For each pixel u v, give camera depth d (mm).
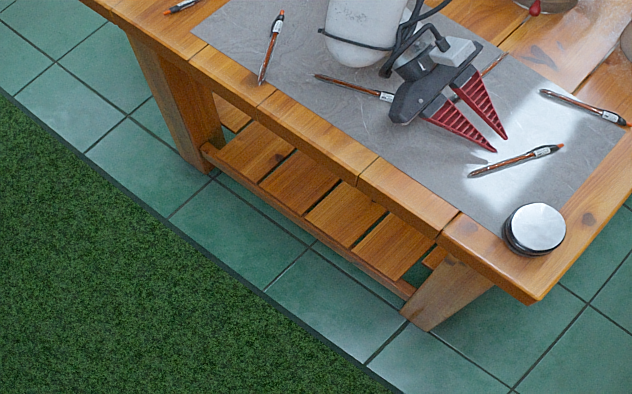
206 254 1817
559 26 1034
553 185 938
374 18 750
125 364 1708
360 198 1653
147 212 1853
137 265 1801
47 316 1747
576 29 1033
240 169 1675
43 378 1688
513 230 871
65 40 2052
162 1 1039
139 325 1745
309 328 1753
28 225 1834
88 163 1903
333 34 784
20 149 1914
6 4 2105
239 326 1749
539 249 862
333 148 954
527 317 1770
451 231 914
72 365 1703
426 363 1726
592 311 1775
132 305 1763
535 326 1761
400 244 1614
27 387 1677
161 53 1052
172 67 1328
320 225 1628
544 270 896
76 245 1817
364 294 1789
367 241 1616
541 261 901
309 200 1650
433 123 900
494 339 1749
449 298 1344
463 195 931
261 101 979
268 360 1719
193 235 1838
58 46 2044
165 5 1036
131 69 2014
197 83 1458
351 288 1794
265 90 984
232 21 1024
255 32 1018
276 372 1709
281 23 1013
